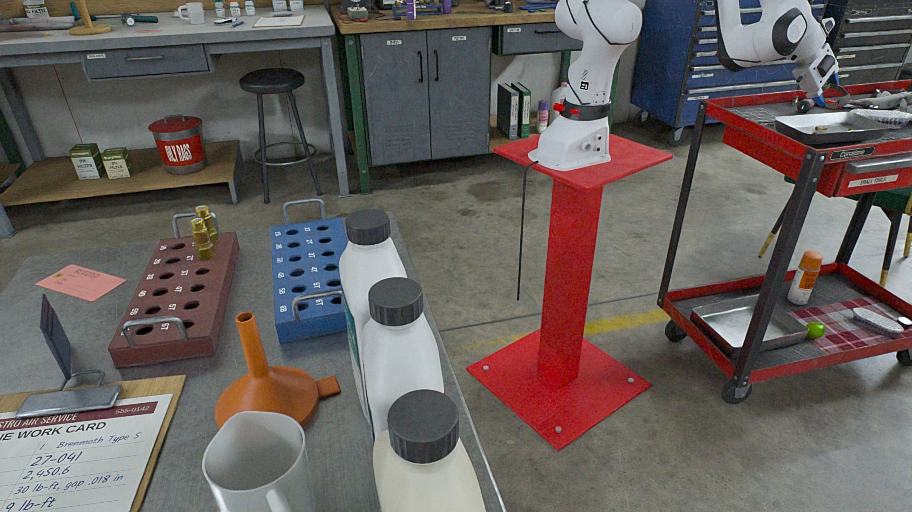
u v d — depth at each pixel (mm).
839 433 1751
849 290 2153
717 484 1603
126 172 3106
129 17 2763
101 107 3346
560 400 1866
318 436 598
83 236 2883
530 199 3183
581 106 1422
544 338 1871
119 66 2619
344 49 3459
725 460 1671
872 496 1564
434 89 3048
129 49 2595
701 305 2084
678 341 2130
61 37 2559
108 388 644
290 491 451
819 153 1340
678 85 3603
